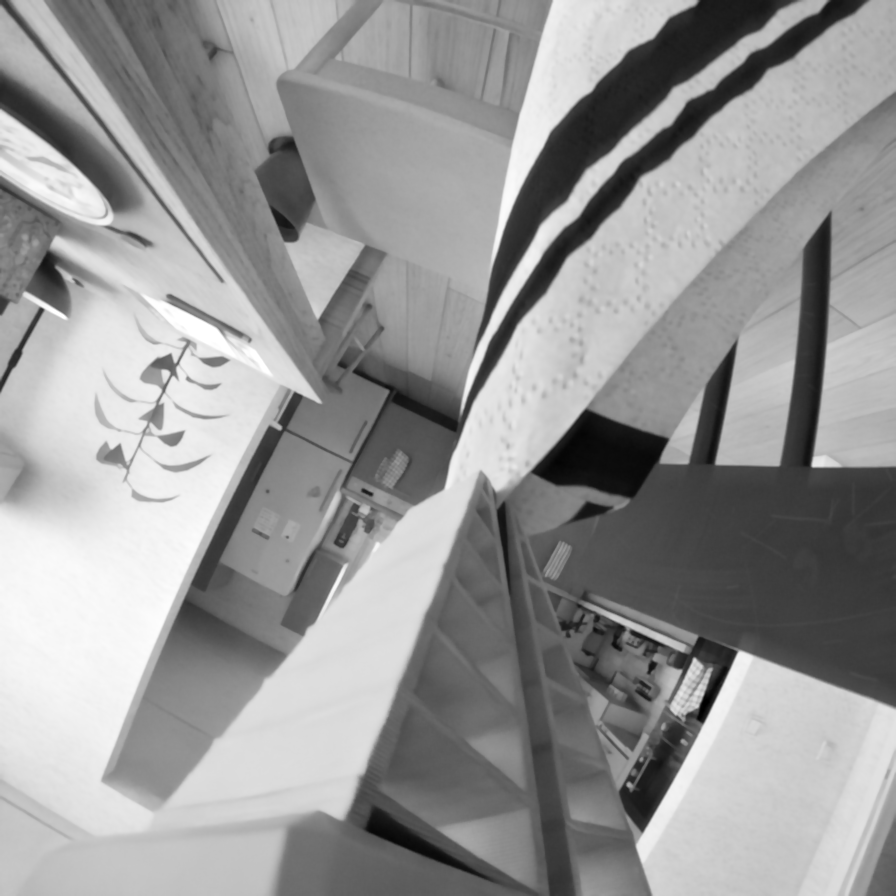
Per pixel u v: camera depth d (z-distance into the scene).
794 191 0.118
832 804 1.657
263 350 0.822
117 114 0.259
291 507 4.128
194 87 0.344
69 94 0.247
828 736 1.693
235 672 3.647
